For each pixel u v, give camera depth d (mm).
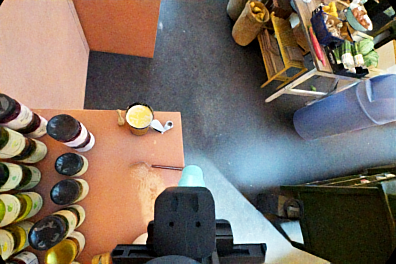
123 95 1571
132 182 542
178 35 1996
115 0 1171
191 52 1987
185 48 1974
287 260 1649
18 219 380
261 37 2198
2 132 329
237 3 2177
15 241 341
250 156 1849
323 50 1582
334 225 1347
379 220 1077
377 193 1090
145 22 1366
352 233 1230
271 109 2160
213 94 1918
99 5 1192
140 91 1638
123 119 563
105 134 555
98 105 1471
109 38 1480
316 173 2112
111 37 1472
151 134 607
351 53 1503
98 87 1514
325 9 1704
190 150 1638
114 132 566
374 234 1106
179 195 127
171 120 647
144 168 566
